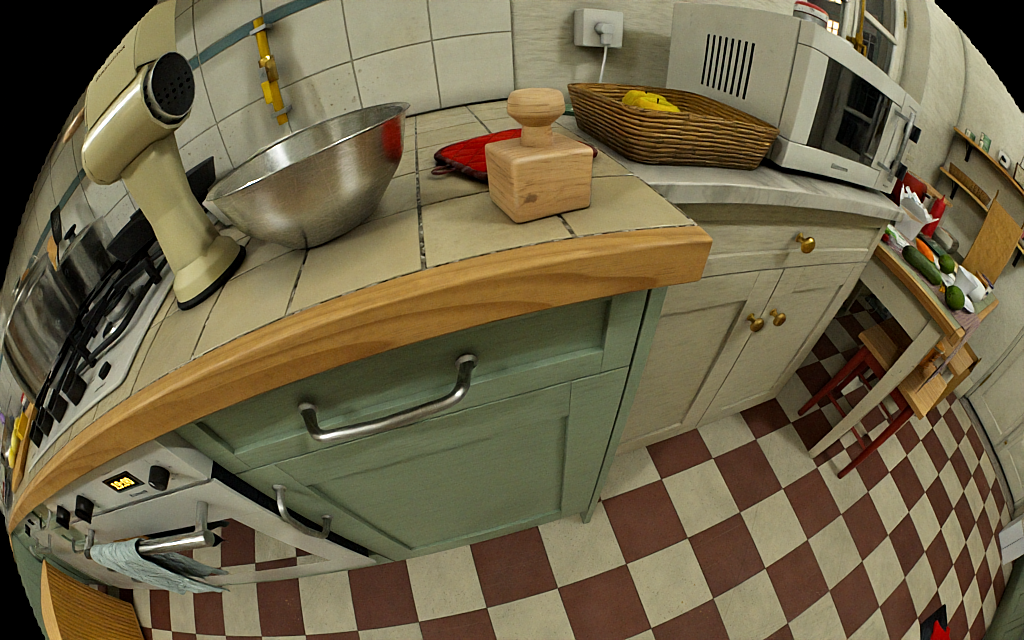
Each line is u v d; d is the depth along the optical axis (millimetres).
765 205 409
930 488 932
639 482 1059
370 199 226
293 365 199
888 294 624
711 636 786
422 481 489
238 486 339
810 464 1057
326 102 423
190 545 266
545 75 524
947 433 1069
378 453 383
